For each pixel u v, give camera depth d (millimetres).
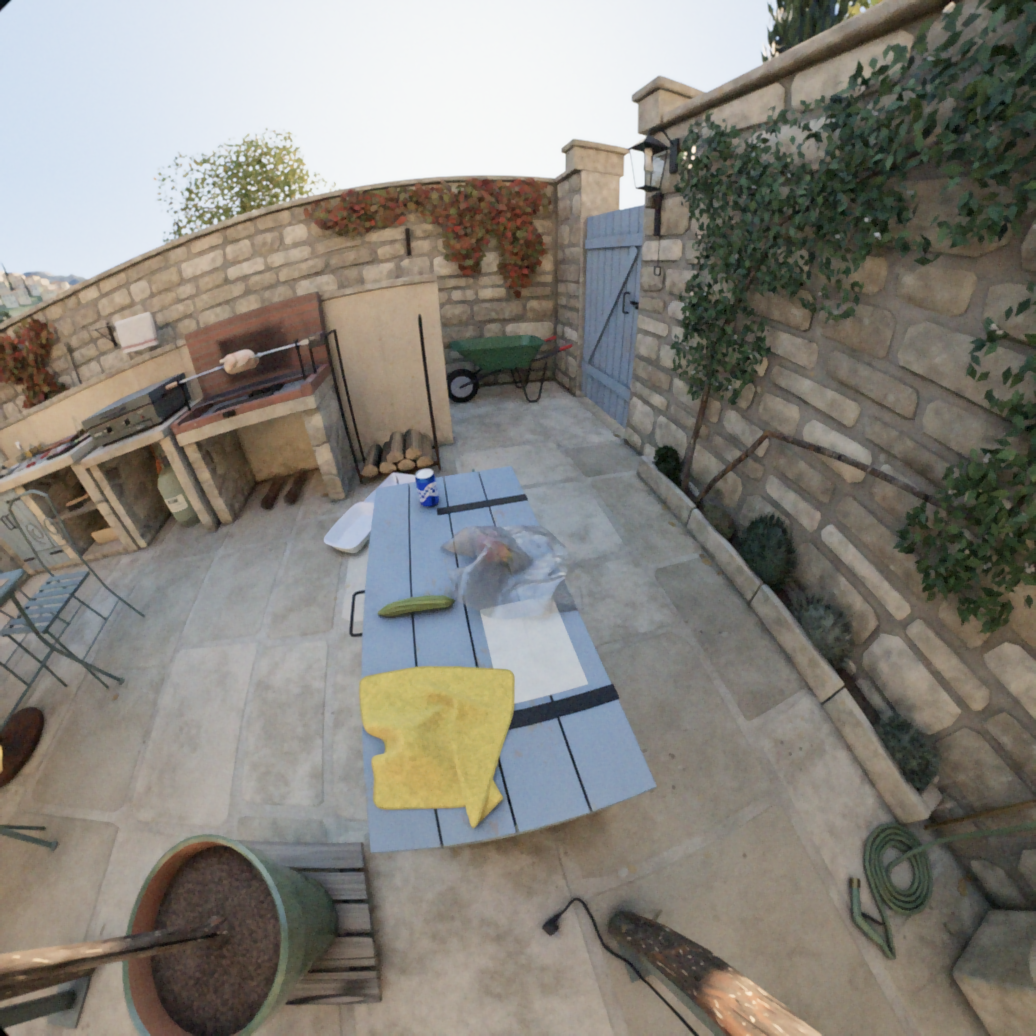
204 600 1437
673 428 2010
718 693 1116
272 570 1635
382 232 2496
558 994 420
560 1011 386
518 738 594
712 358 1447
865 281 673
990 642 469
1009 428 400
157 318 2129
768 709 1030
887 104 346
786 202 732
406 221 2501
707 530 1672
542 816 476
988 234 288
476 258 2816
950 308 460
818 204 639
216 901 327
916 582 713
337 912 516
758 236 943
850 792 703
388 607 804
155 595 1423
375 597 864
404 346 2128
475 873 695
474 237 2674
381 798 486
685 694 1131
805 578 1211
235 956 261
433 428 2161
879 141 418
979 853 357
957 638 569
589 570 1641
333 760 939
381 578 916
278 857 600
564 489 2160
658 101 1036
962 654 548
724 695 1108
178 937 215
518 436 2739
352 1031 315
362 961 427
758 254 959
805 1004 293
